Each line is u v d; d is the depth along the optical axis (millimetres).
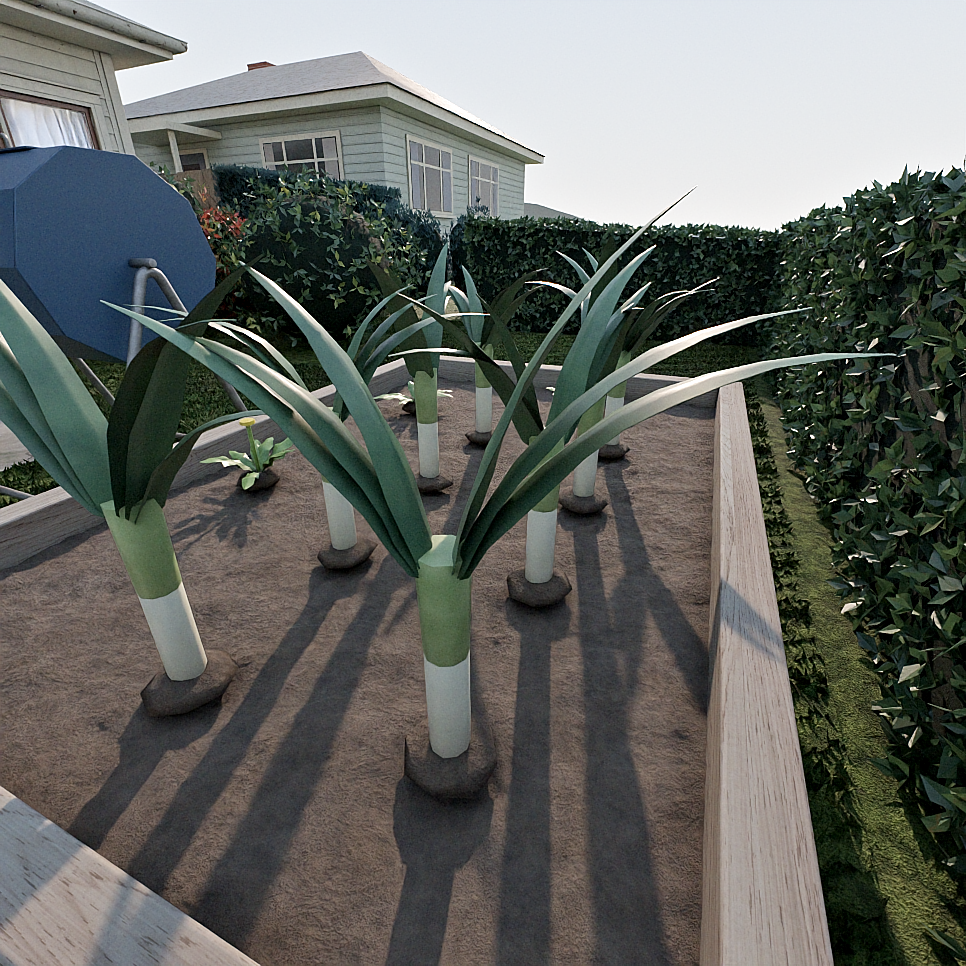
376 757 385
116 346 1291
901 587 940
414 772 357
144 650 496
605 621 526
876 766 793
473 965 278
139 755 389
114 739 407
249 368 263
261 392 264
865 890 654
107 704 434
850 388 1477
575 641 500
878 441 1270
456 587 295
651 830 339
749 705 365
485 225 4435
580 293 218
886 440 1221
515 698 437
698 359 3568
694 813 350
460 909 301
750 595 478
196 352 257
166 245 1364
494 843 331
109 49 4928
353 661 474
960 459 814
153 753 388
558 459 264
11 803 303
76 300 1191
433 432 757
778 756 329
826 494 1446
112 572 605
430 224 5127
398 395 1151
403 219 5361
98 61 4987
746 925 248
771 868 270
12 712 424
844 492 1358
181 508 748
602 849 329
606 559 632
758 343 3705
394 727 411
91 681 460
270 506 753
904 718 799
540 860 322
